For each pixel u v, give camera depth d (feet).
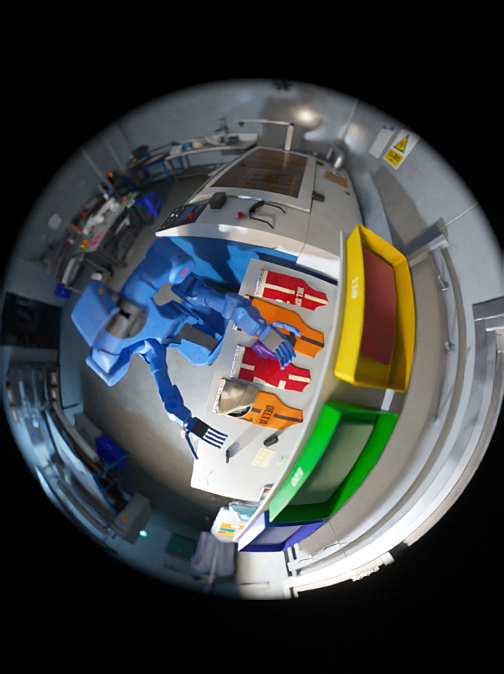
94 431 4.022
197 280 2.051
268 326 1.761
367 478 0.825
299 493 0.890
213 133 2.614
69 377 4.634
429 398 0.614
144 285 0.977
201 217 1.923
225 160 5.283
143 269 0.932
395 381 0.975
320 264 2.286
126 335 1.055
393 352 1.093
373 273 1.088
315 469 0.919
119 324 0.935
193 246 2.666
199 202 2.055
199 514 4.248
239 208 1.950
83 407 4.548
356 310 0.930
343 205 2.052
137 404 4.814
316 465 0.923
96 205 3.174
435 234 0.477
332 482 0.902
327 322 2.391
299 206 1.929
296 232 1.924
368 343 1.032
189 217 1.913
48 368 3.190
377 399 1.081
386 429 0.853
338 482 0.900
